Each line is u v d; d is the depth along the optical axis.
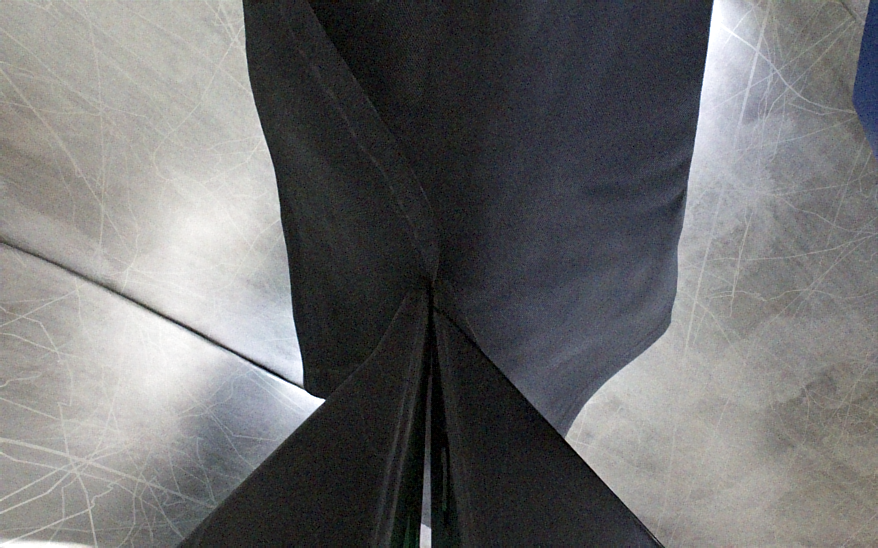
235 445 0.156
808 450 0.202
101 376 0.142
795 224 0.141
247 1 0.079
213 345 0.168
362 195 0.092
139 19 0.112
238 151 0.130
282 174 0.101
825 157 0.130
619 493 0.223
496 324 0.113
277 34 0.079
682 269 0.151
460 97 0.094
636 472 0.213
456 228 0.103
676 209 0.119
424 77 0.091
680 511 0.231
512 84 0.096
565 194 0.106
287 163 0.097
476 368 0.066
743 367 0.175
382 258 0.098
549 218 0.107
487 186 0.101
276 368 0.177
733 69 0.117
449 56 0.090
